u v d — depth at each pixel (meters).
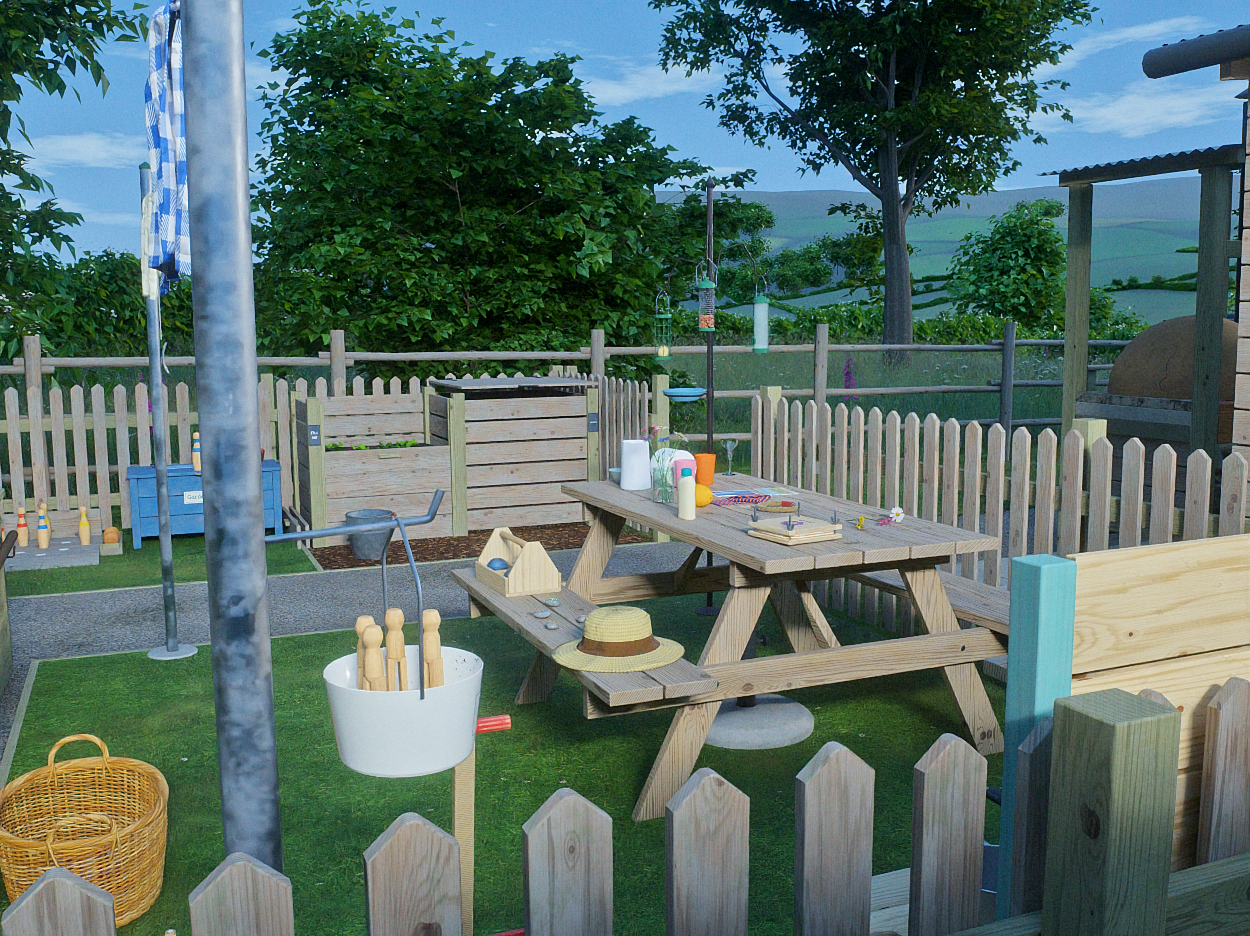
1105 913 0.981
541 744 3.625
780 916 2.564
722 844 0.958
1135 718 0.971
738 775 3.374
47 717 3.890
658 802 3.088
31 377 7.433
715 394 9.425
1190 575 1.187
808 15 24.524
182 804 3.186
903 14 24.135
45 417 7.579
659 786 3.083
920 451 10.590
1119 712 0.986
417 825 0.855
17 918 0.756
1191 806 1.229
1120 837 0.976
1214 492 5.764
